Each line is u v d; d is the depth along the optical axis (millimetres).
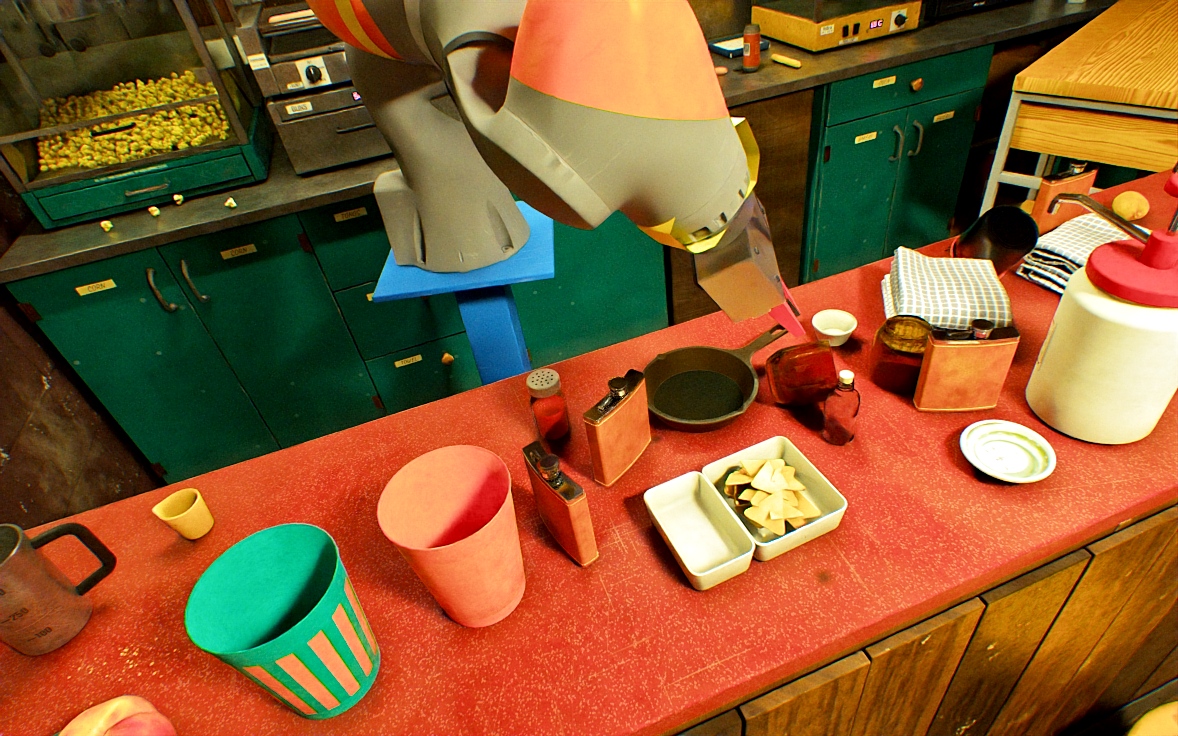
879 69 2095
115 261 1648
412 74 1011
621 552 720
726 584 675
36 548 673
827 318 981
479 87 477
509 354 1407
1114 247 711
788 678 637
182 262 1703
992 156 2753
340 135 1777
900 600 641
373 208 1799
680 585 680
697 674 606
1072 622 814
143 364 1819
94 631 716
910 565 669
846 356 936
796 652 612
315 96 1718
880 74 2130
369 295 1938
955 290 916
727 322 1032
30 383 1621
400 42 586
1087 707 1150
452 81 479
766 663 607
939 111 2301
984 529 692
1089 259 702
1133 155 1526
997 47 2605
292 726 610
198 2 1930
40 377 1666
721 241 517
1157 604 913
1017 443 765
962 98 2305
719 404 880
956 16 2382
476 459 653
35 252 1616
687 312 2456
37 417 1606
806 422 843
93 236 1655
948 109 2310
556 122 395
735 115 2062
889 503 731
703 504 753
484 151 444
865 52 2158
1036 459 743
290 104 1708
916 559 673
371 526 788
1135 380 695
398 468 860
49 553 812
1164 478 717
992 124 2615
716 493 718
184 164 1721
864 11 2180
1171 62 1529
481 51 483
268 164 1894
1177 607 969
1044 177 1046
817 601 649
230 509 836
